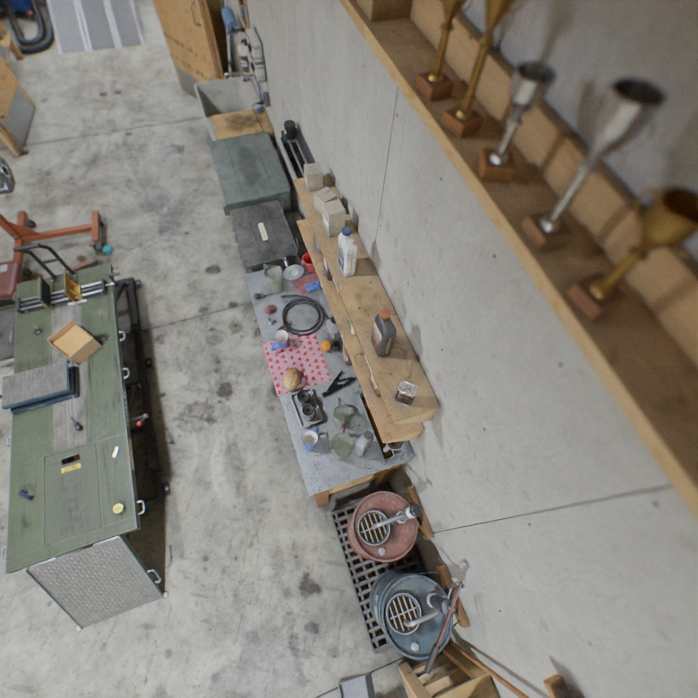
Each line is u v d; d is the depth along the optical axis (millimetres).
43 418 2563
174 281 3772
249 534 2796
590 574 938
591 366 750
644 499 722
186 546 2743
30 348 2789
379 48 1198
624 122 591
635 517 755
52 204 4168
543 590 1177
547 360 875
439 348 1421
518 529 1223
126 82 5224
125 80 5243
